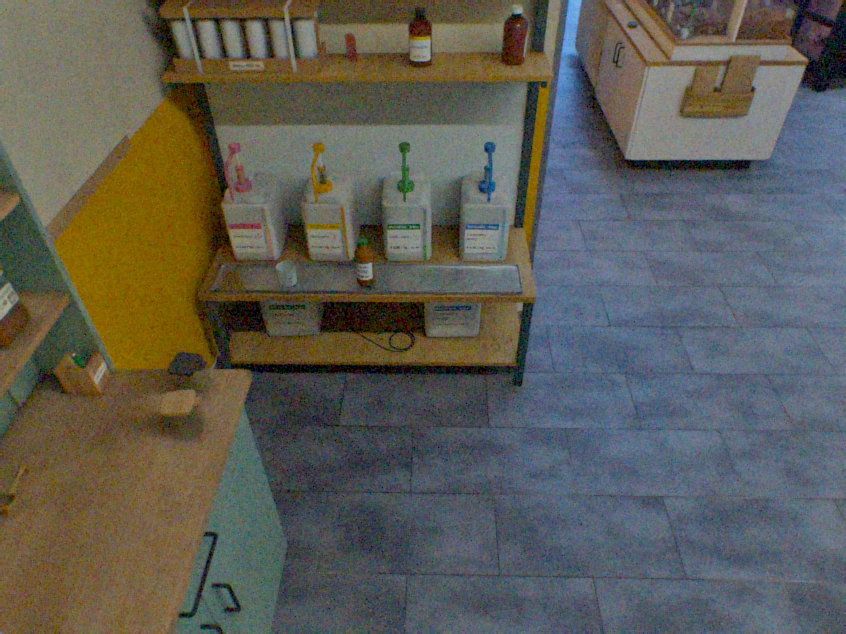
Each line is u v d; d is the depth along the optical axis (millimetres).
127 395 1388
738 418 2448
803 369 2642
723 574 1978
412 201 2242
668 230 3445
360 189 2502
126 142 1835
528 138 2322
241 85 2229
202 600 1275
